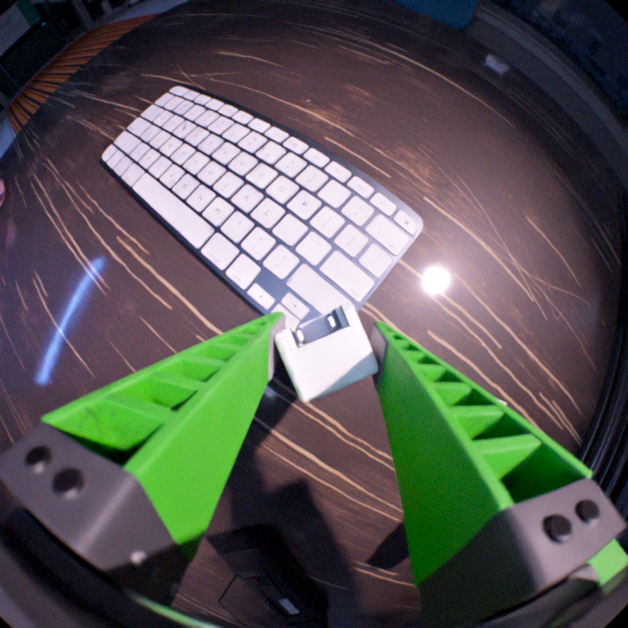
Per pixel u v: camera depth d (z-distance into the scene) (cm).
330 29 21.2
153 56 20.6
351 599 13.1
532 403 15.6
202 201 16.3
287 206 16.1
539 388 15.7
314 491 14.7
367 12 23.0
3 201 17.5
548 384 15.8
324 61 19.7
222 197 16.4
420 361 7.2
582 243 17.8
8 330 15.3
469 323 16.3
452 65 20.9
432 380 6.2
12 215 17.1
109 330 15.7
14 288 15.9
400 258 15.8
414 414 5.2
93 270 16.3
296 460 15.0
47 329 15.6
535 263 17.1
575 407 15.5
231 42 20.5
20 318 15.6
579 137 21.2
